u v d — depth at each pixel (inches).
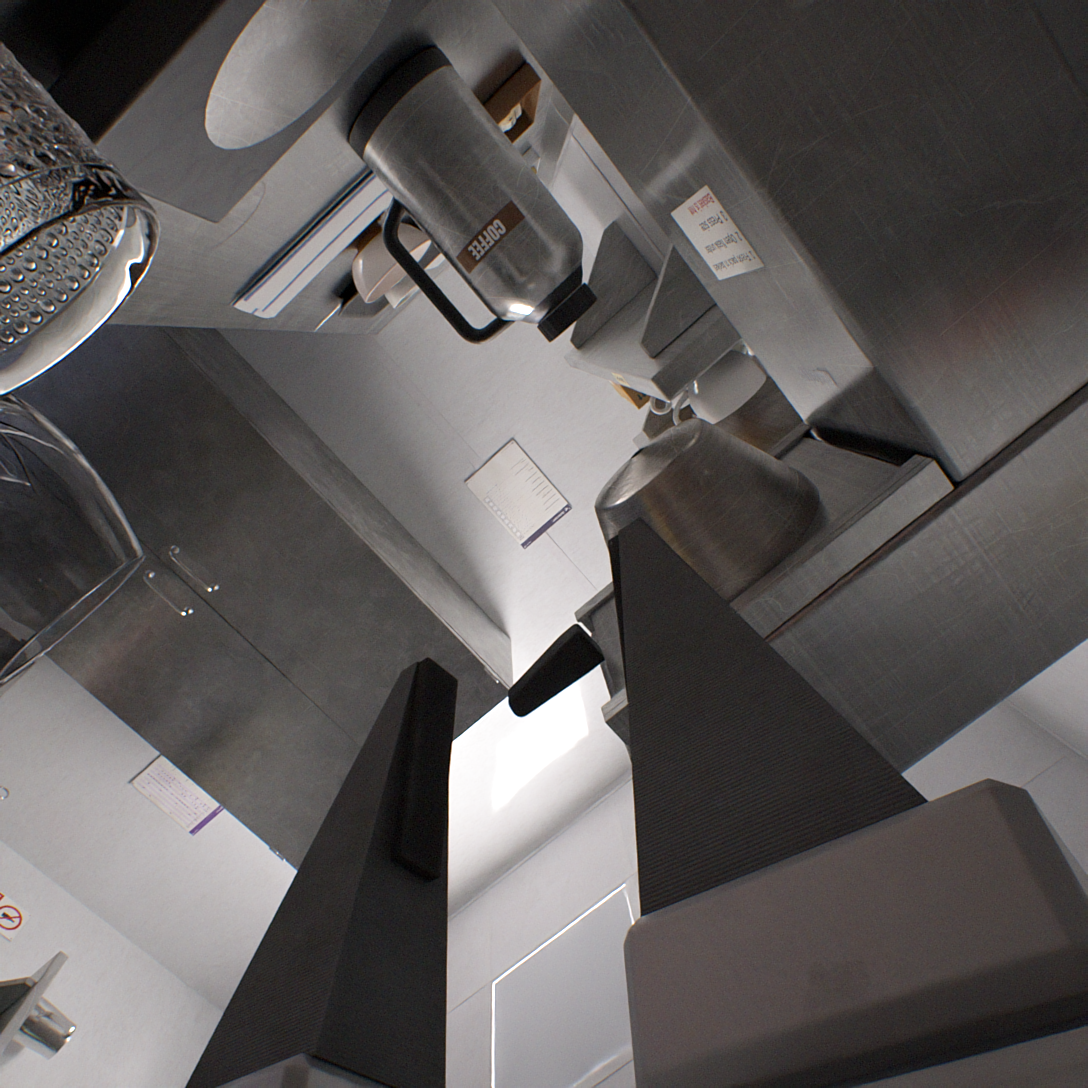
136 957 120.97
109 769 113.36
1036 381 18.60
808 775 2.25
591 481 103.96
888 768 2.10
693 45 16.28
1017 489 19.35
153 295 31.24
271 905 121.23
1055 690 60.95
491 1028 96.07
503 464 102.59
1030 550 19.83
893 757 21.42
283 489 85.00
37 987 94.23
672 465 21.43
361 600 89.01
